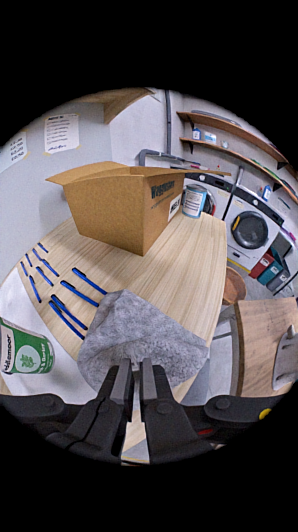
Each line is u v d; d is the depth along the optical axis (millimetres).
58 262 250
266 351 96
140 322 142
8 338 58
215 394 535
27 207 219
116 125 228
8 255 222
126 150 412
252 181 665
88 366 90
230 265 1263
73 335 156
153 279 215
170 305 185
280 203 495
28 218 244
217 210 914
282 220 412
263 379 61
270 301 154
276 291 1062
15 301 181
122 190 147
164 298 193
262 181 527
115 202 171
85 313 179
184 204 344
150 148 526
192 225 328
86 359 107
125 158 452
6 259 218
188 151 897
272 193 520
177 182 240
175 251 257
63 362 126
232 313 176
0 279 209
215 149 635
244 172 653
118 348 83
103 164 286
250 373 84
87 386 108
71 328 156
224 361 726
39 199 244
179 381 52
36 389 80
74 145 195
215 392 550
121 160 443
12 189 129
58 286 210
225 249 266
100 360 92
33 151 92
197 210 330
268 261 901
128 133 317
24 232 253
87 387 107
